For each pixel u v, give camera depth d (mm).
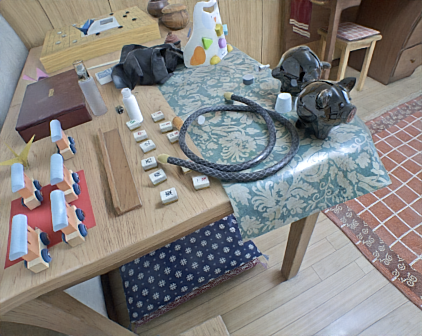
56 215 352
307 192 457
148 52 736
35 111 612
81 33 1044
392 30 1747
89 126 628
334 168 464
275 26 1774
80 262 370
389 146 1487
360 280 991
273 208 445
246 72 734
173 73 750
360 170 469
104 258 377
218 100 644
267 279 1045
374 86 1978
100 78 780
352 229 1148
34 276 359
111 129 607
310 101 457
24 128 578
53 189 485
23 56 1140
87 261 371
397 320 880
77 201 456
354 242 1104
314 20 1816
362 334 859
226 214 528
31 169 537
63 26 1244
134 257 483
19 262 378
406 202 1205
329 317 912
